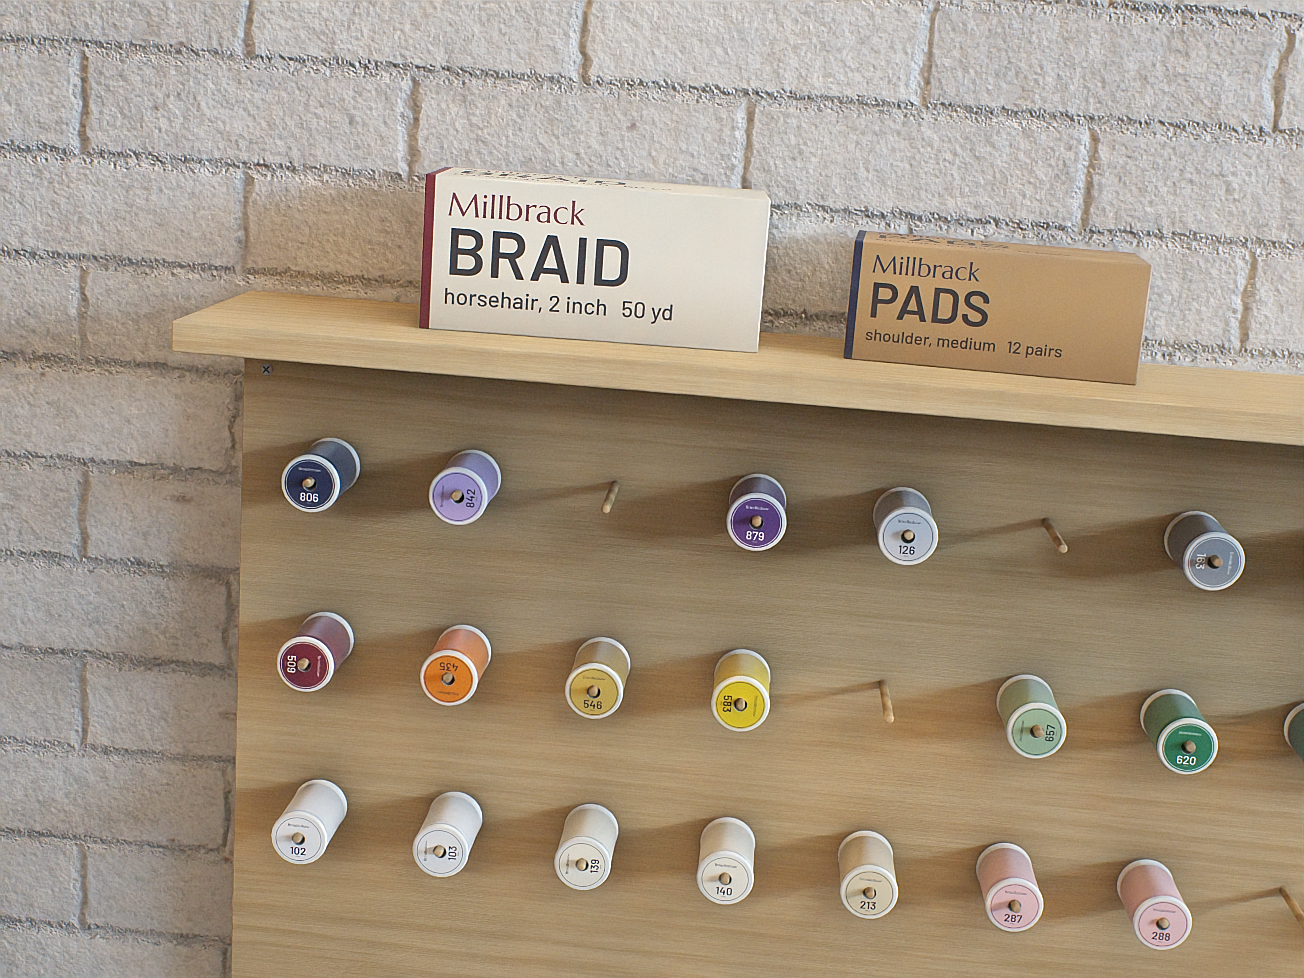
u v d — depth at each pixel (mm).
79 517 1219
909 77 1117
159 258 1175
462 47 1132
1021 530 1127
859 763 1169
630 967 1212
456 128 1143
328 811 1158
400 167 1151
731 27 1118
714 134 1133
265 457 1151
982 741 1160
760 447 1127
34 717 1254
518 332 1062
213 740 1248
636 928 1206
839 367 1033
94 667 1242
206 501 1210
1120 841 1168
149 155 1161
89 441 1206
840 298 1150
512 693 1175
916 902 1187
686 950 1207
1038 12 1103
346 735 1190
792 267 1148
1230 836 1162
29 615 1237
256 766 1199
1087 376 1048
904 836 1178
